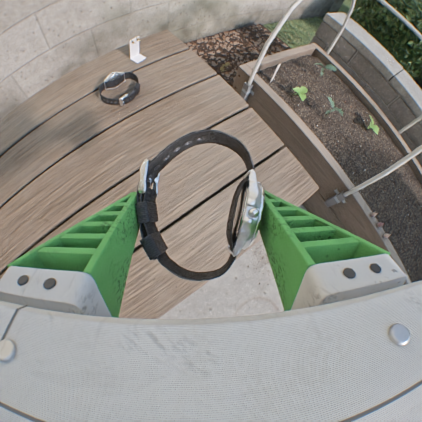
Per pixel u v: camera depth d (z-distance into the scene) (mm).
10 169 321
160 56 430
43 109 360
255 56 1216
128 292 308
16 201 310
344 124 824
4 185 312
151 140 374
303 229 86
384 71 773
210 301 835
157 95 400
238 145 120
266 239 110
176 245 336
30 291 51
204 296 837
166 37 450
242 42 1244
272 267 100
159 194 352
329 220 889
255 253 909
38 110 358
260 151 398
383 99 874
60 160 349
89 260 71
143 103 391
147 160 115
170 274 324
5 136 334
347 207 758
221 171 377
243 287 867
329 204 802
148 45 436
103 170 348
